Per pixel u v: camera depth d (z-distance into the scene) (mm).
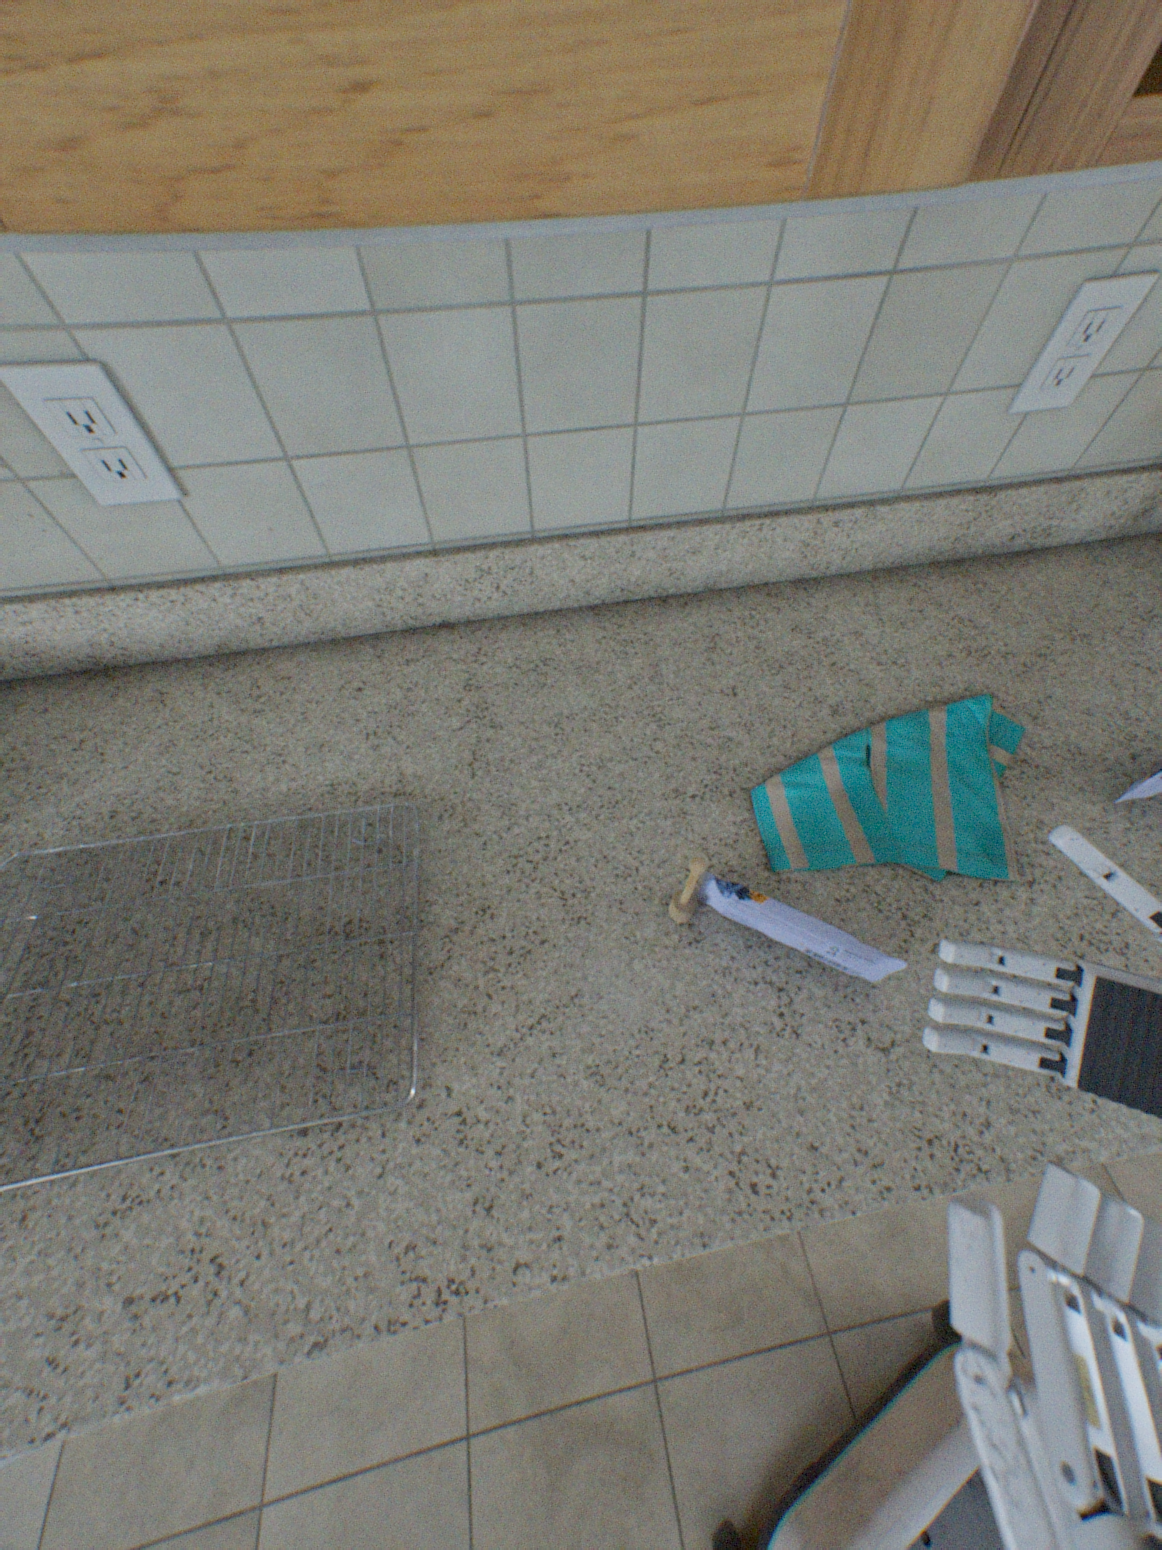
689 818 589
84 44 156
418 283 464
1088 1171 1191
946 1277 1102
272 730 645
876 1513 719
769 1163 435
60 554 587
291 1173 431
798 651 712
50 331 452
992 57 187
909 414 632
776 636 726
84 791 603
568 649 712
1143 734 648
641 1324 1063
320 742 637
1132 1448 199
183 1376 379
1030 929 530
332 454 556
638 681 685
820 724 653
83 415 491
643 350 533
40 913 518
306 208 184
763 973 508
